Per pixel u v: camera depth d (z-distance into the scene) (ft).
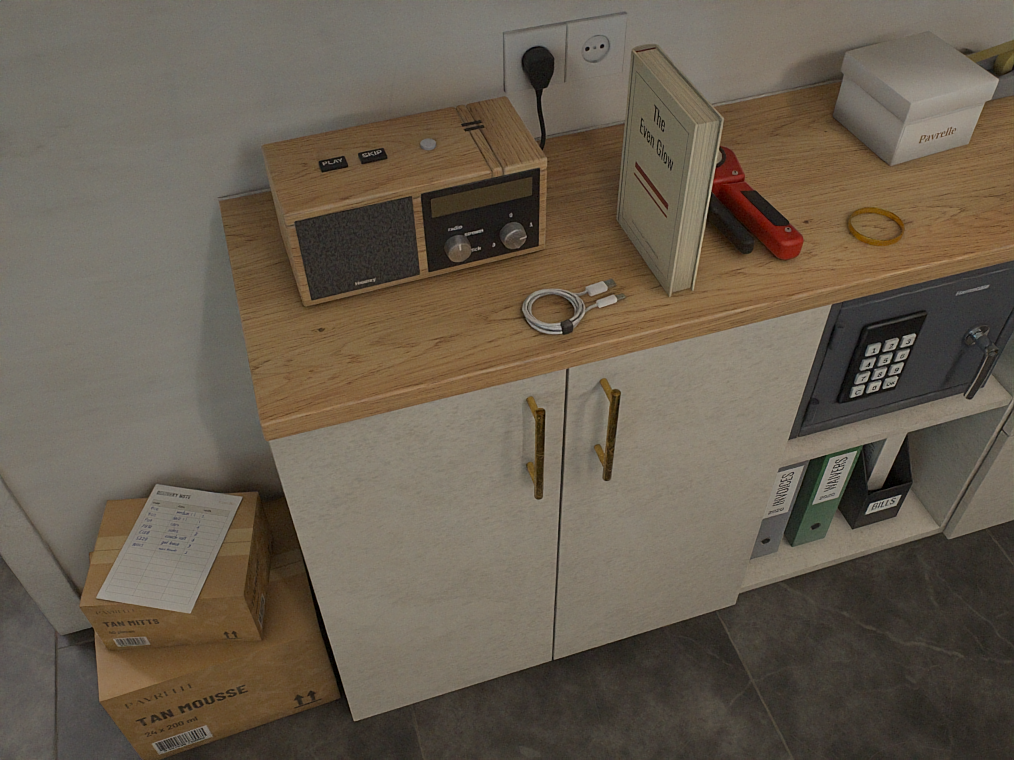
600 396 3.920
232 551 4.932
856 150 4.397
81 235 4.144
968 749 5.518
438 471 3.939
